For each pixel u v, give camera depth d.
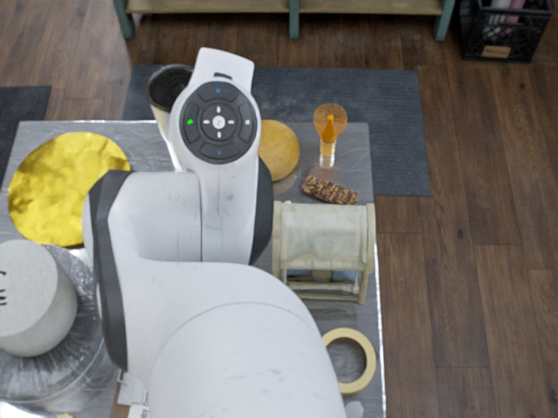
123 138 1.239
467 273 2.050
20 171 1.190
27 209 1.148
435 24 2.563
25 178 1.182
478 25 2.346
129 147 1.228
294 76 2.480
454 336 1.945
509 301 1.998
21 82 2.508
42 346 0.925
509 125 2.347
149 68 2.520
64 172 1.187
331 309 1.053
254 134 0.519
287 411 0.265
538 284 2.024
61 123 1.262
